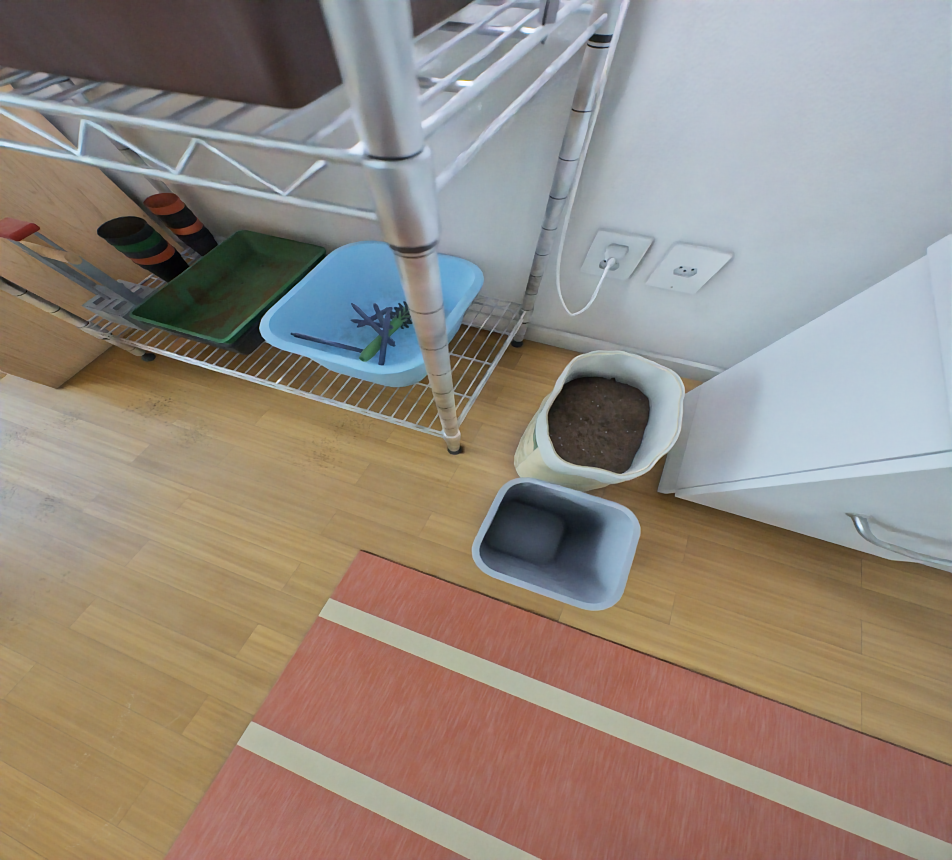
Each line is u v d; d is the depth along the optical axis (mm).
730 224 438
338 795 459
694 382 765
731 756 472
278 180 607
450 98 403
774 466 406
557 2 184
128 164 177
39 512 646
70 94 160
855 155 340
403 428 720
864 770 464
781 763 468
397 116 113
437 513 636
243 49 124
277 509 643
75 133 655
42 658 538
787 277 481
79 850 441
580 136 369
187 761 480
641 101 352
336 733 488
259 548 611
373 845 437
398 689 511
